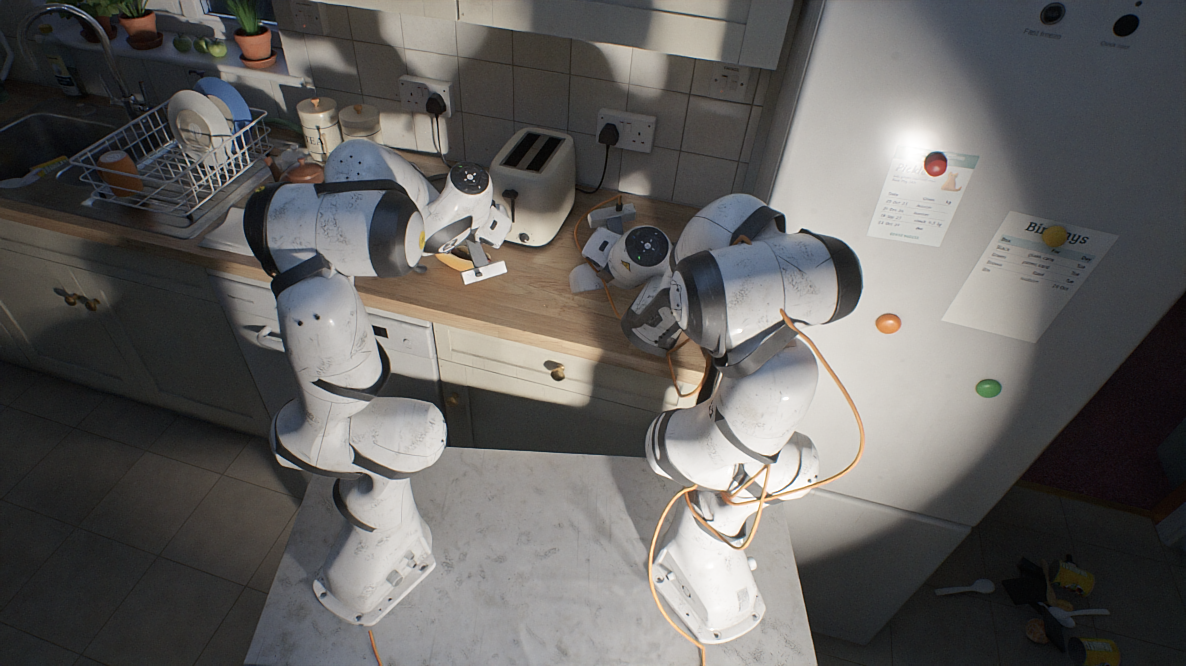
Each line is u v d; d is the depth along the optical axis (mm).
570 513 1278
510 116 1755
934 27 781
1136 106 773
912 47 802
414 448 939
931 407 1173
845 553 1538
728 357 774
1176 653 1859
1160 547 2110
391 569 1112
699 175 1716
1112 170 828
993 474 1239
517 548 1220
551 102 1695
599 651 1093
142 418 2299
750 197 800
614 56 1570
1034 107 807
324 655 1066
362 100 1850
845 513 1440
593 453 1679
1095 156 823
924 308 1042
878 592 1609
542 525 1256
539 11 1225
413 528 1132
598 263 1205
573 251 1608
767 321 718
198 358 1914
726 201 796
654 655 1092
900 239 975
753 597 1118
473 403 1679
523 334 1406
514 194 1480
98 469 2141
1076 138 816
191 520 2028
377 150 844
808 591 1693
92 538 1967
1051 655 1846
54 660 1712
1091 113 792
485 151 1850
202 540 1983
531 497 1299
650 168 1742
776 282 705
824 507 1446
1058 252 919
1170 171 809
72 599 1831
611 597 1161
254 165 1836
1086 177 843
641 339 1103
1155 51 731
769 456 855
